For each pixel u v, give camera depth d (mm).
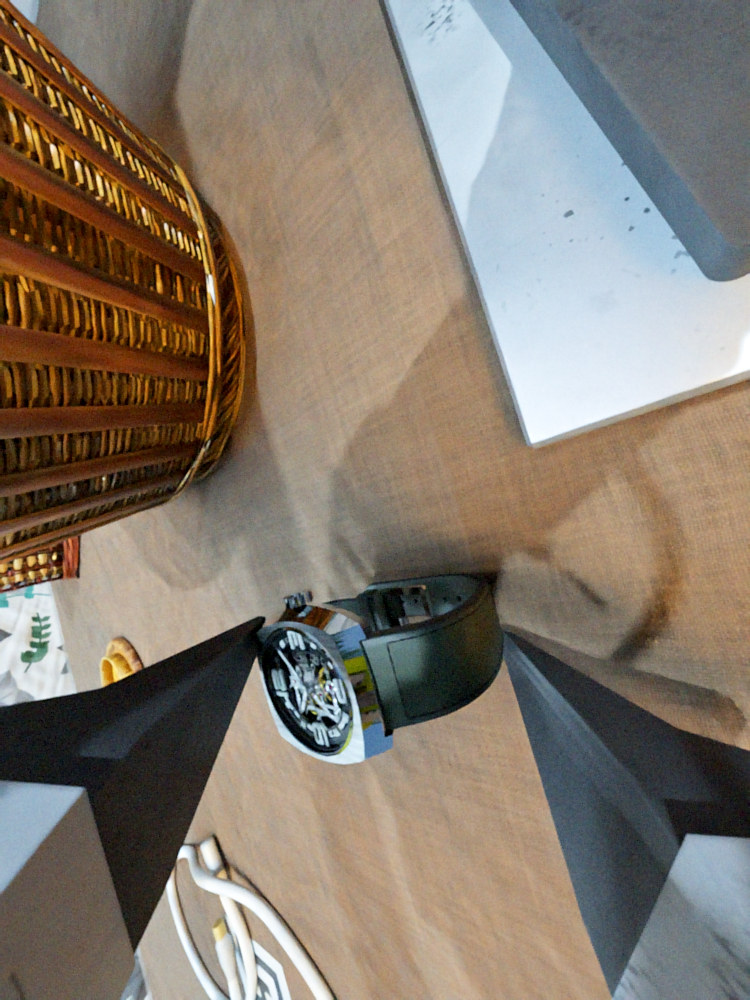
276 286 157
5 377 93
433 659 75
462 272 108
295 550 175
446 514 122
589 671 102
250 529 196
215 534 220
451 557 123
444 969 152
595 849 56
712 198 57
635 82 61
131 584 325
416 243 115
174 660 75
